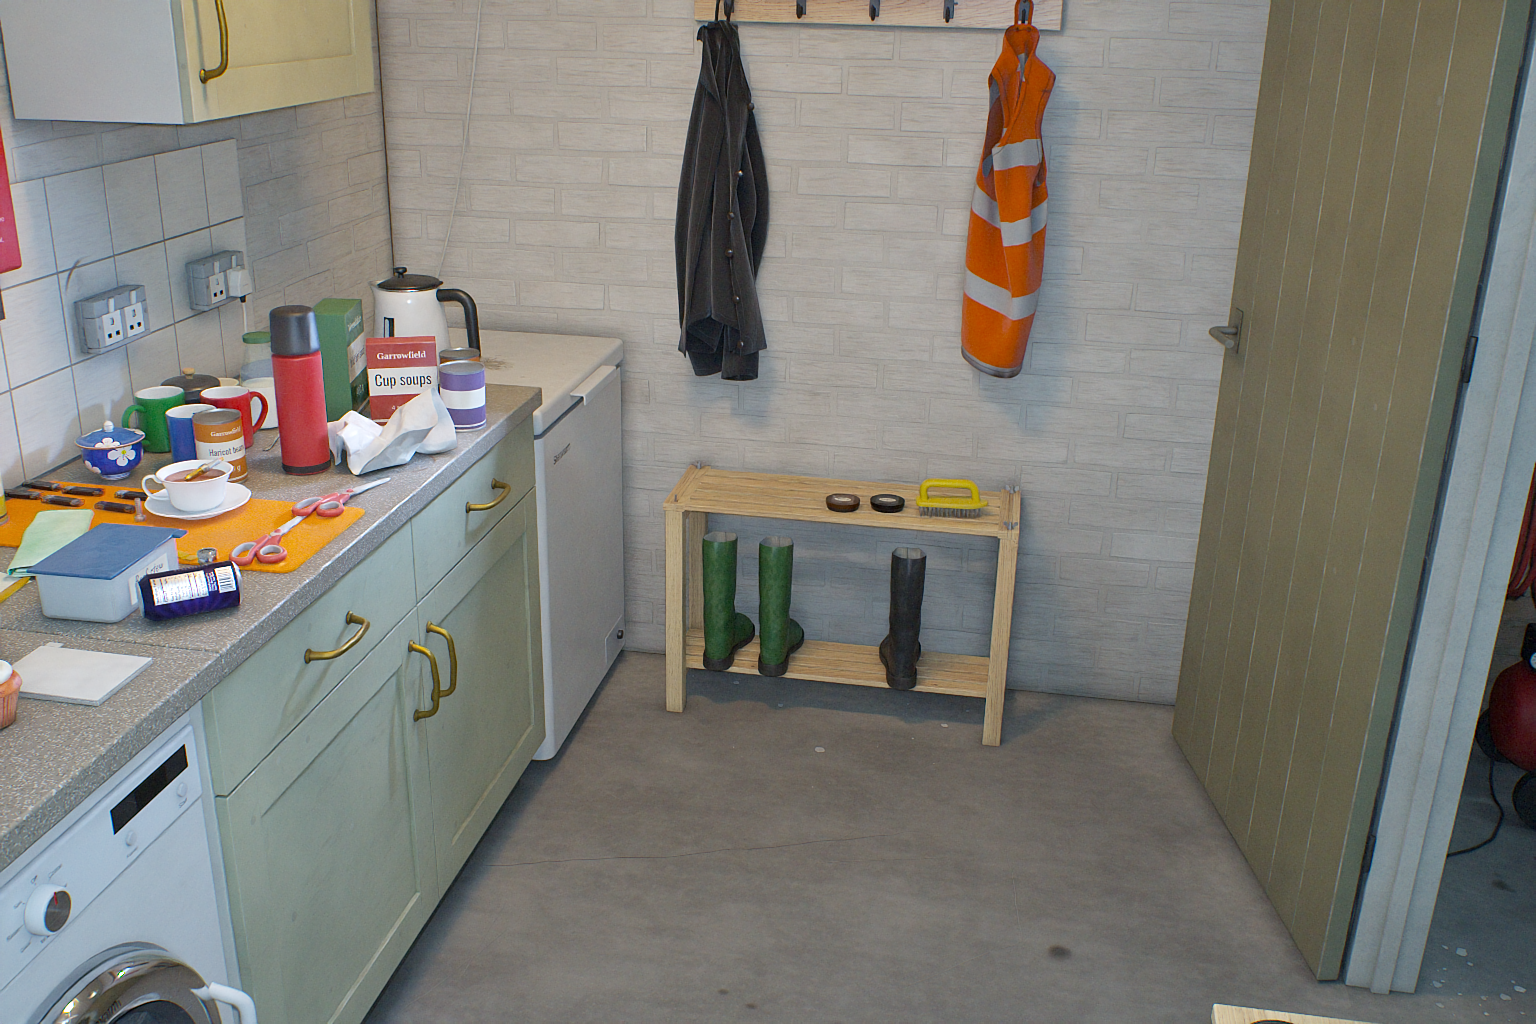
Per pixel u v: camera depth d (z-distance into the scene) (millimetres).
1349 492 2436
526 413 2715
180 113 2070
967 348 3201
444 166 3385
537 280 3443
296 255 3016
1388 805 2406
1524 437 2155
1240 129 3034
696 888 2784
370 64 2612
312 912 2052
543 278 3439
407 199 3430
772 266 3325
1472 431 2166
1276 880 2733
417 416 2350
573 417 3088
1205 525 3156
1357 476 2405
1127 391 3275
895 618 3276
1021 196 3021
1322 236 2551
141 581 1747
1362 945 2508
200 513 2086
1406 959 2501
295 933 2004
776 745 3308
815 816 3032
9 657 1667
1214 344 3203
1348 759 2428
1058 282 3217
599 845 2915
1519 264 2071
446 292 2646
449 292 2645
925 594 3543
